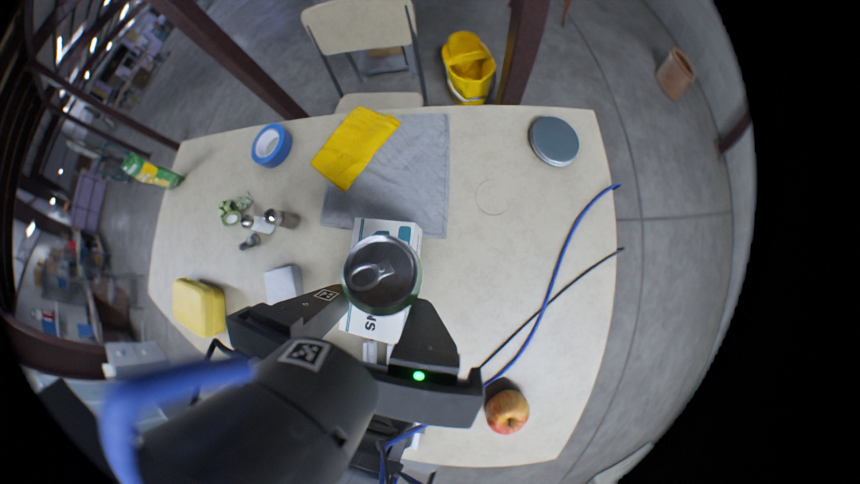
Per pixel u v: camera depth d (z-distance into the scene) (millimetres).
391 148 454
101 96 8919
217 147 708
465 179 382
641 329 429
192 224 636
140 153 2843
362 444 157
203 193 658
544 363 227
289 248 466
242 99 2129
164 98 3874
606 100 866
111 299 1521
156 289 639
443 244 361
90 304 1429
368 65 1457
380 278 149
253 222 436
